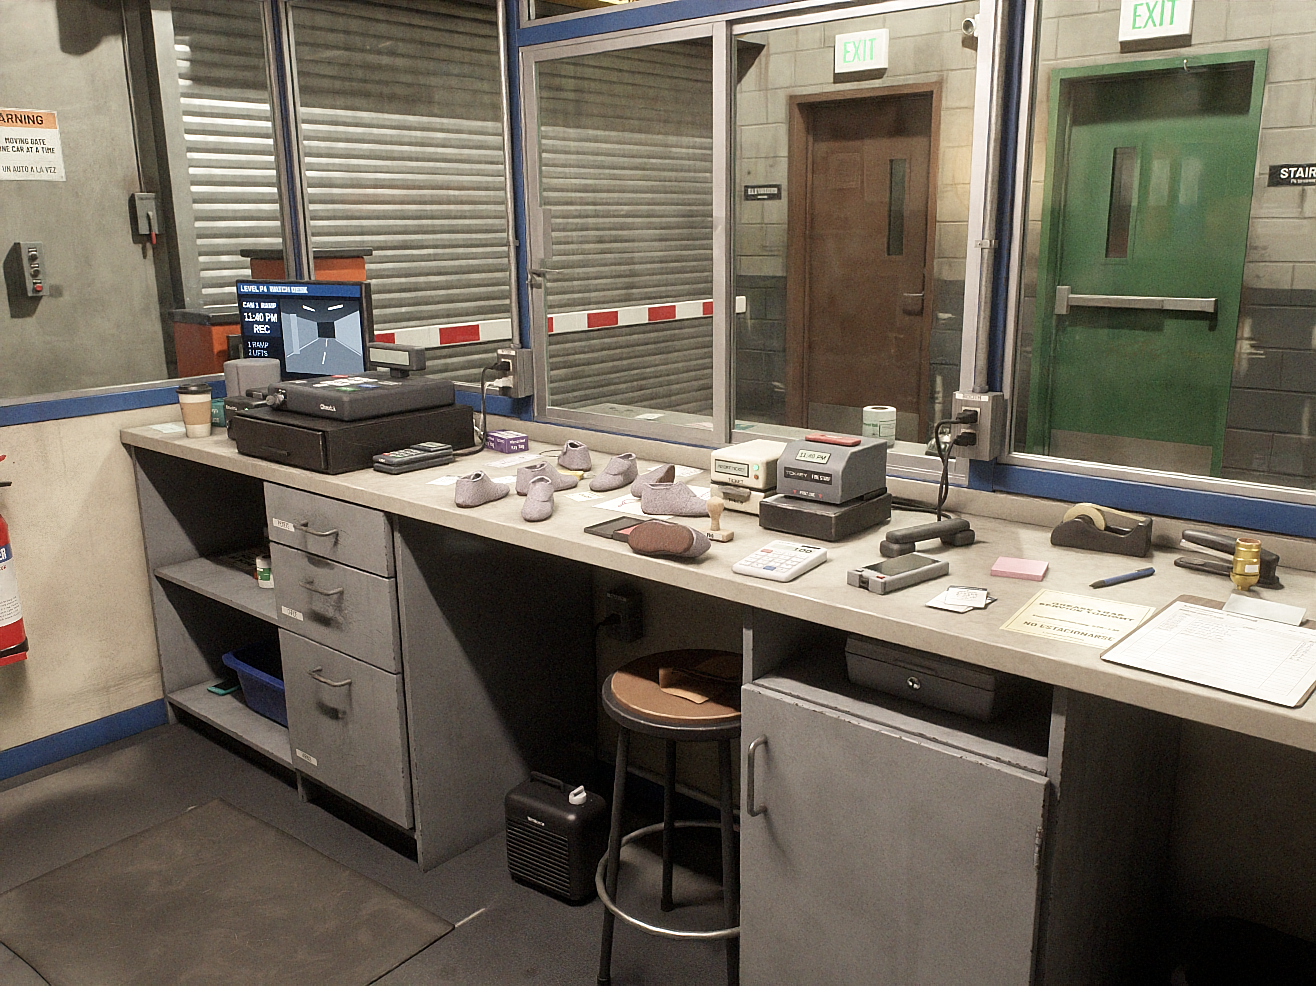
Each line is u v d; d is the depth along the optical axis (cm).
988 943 154.2
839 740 164.4
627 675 208.2
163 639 323.6
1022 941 150.6
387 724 245.9
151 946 226.9
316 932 230.7
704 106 694.1
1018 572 169.7
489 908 239.0
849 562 179.0
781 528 195.9
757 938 183.5
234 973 218.3
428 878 250.3
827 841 169.7
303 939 228.5
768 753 174.1
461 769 256.0
